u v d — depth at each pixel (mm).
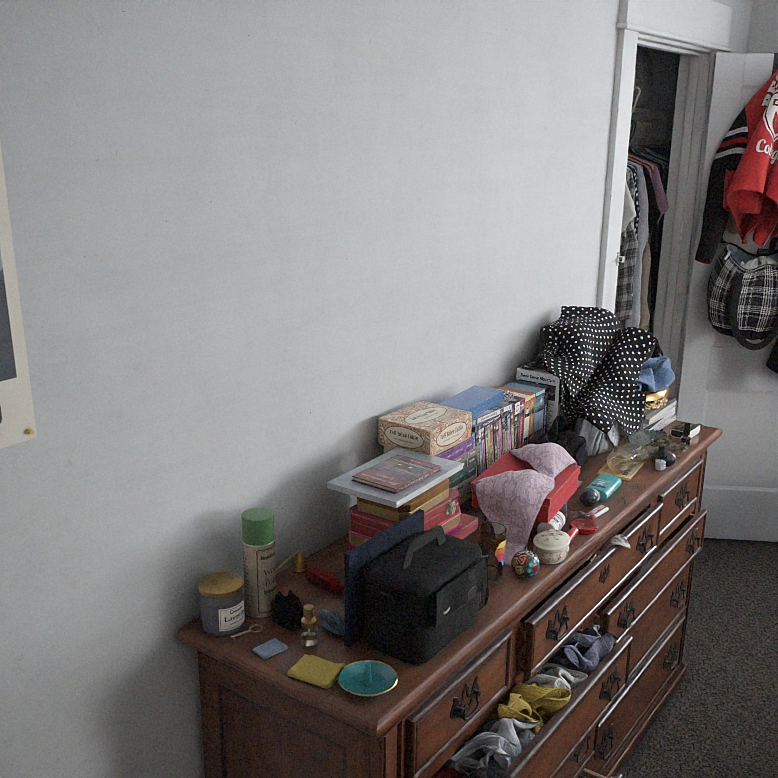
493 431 2224
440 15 2000
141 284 1463
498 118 2283
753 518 3958
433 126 2056
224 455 1693
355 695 1462
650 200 3595
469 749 1719
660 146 4161
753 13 3806
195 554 1677
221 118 1538
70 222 1336
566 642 2013
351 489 1775
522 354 2634
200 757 1792
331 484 1802
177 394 1569
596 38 2656
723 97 3481
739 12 3685
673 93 4073
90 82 1322
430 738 1581
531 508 1966
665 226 3748
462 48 2094
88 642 1508
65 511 1422
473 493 2065
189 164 1499
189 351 1574
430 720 1568
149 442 1537
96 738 1560
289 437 1838
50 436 1375
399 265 2045
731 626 3324
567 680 1941
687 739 2709
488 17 2161
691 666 3075
